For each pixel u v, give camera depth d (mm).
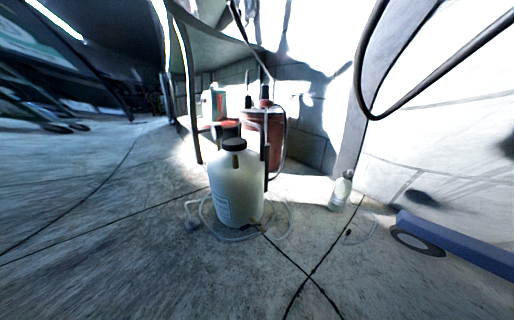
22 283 351
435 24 386
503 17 292
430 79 316
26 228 470
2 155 972
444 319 296
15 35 2430
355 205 566
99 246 383
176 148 1170
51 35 2494
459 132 388
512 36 352
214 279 304
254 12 790
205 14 1099
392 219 479
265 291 285
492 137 374
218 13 1073
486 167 389
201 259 351
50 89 3931
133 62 5476
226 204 415
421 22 391
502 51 356
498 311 330
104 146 1237
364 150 582
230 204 412
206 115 1105
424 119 408
